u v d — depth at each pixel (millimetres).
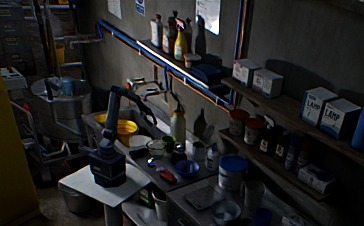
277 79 2429
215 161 3187
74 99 3877
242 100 2880
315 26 2254
